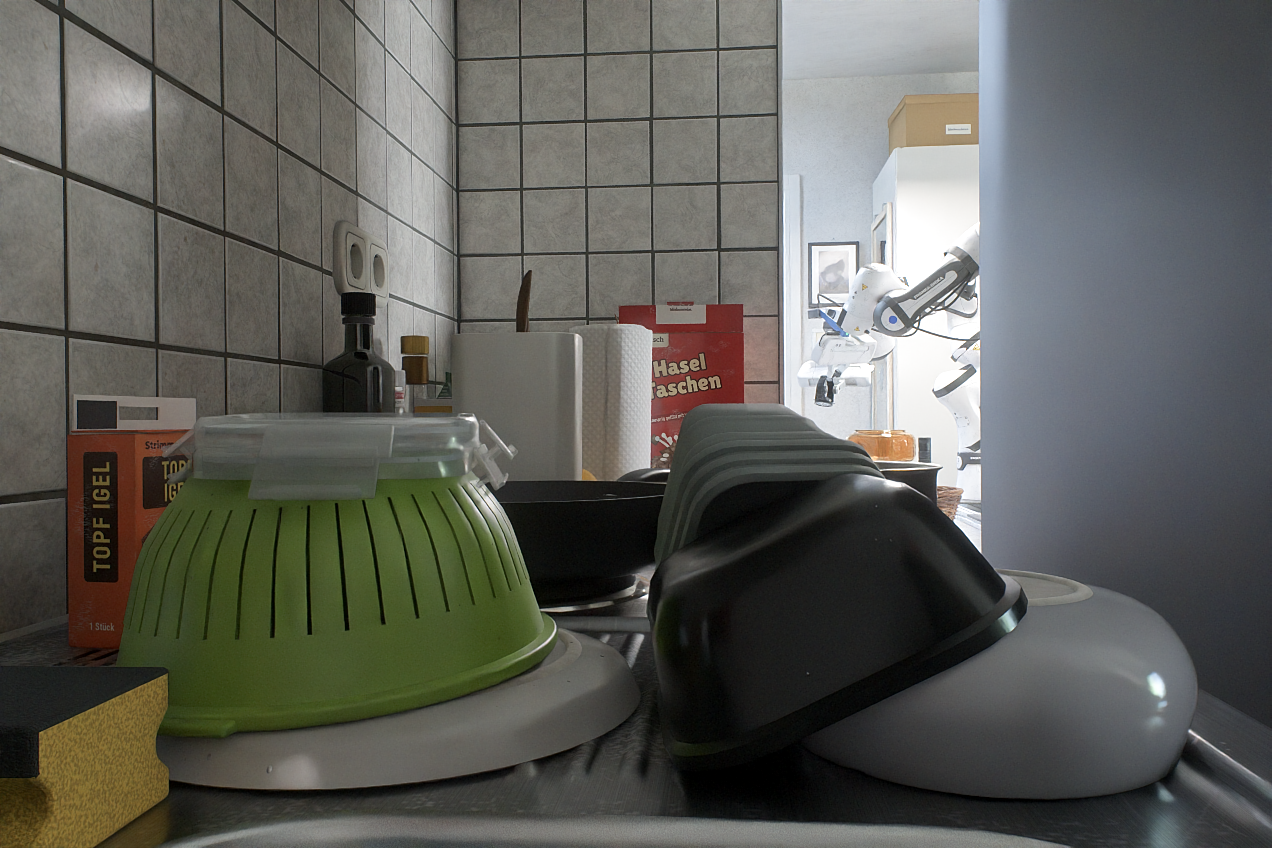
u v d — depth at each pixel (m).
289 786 0.351
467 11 1.552
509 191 1.547
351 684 0.372
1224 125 0.622
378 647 0.378
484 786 0.357
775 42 1.509
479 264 1.552
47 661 0.521
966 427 3.023
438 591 0.397
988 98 1.243
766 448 0.465
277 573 0.377
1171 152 0.700
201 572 0.382
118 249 0.690
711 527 0.546
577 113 1.537
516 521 0.630
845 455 0.468
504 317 1.548
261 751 0.357
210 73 0.816
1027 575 0.436
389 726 0.367
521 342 0.918
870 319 2.599
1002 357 1.177
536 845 0.327
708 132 1.518
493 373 0.920
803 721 0.339
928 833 0.317
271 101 0.923
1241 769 0.351
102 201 0.672
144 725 0.335
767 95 1.510
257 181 0.893
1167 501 0.709
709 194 1.518
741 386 1.444
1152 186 0.733
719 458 0.460
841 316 2.621
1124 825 0.320
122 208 0.694
